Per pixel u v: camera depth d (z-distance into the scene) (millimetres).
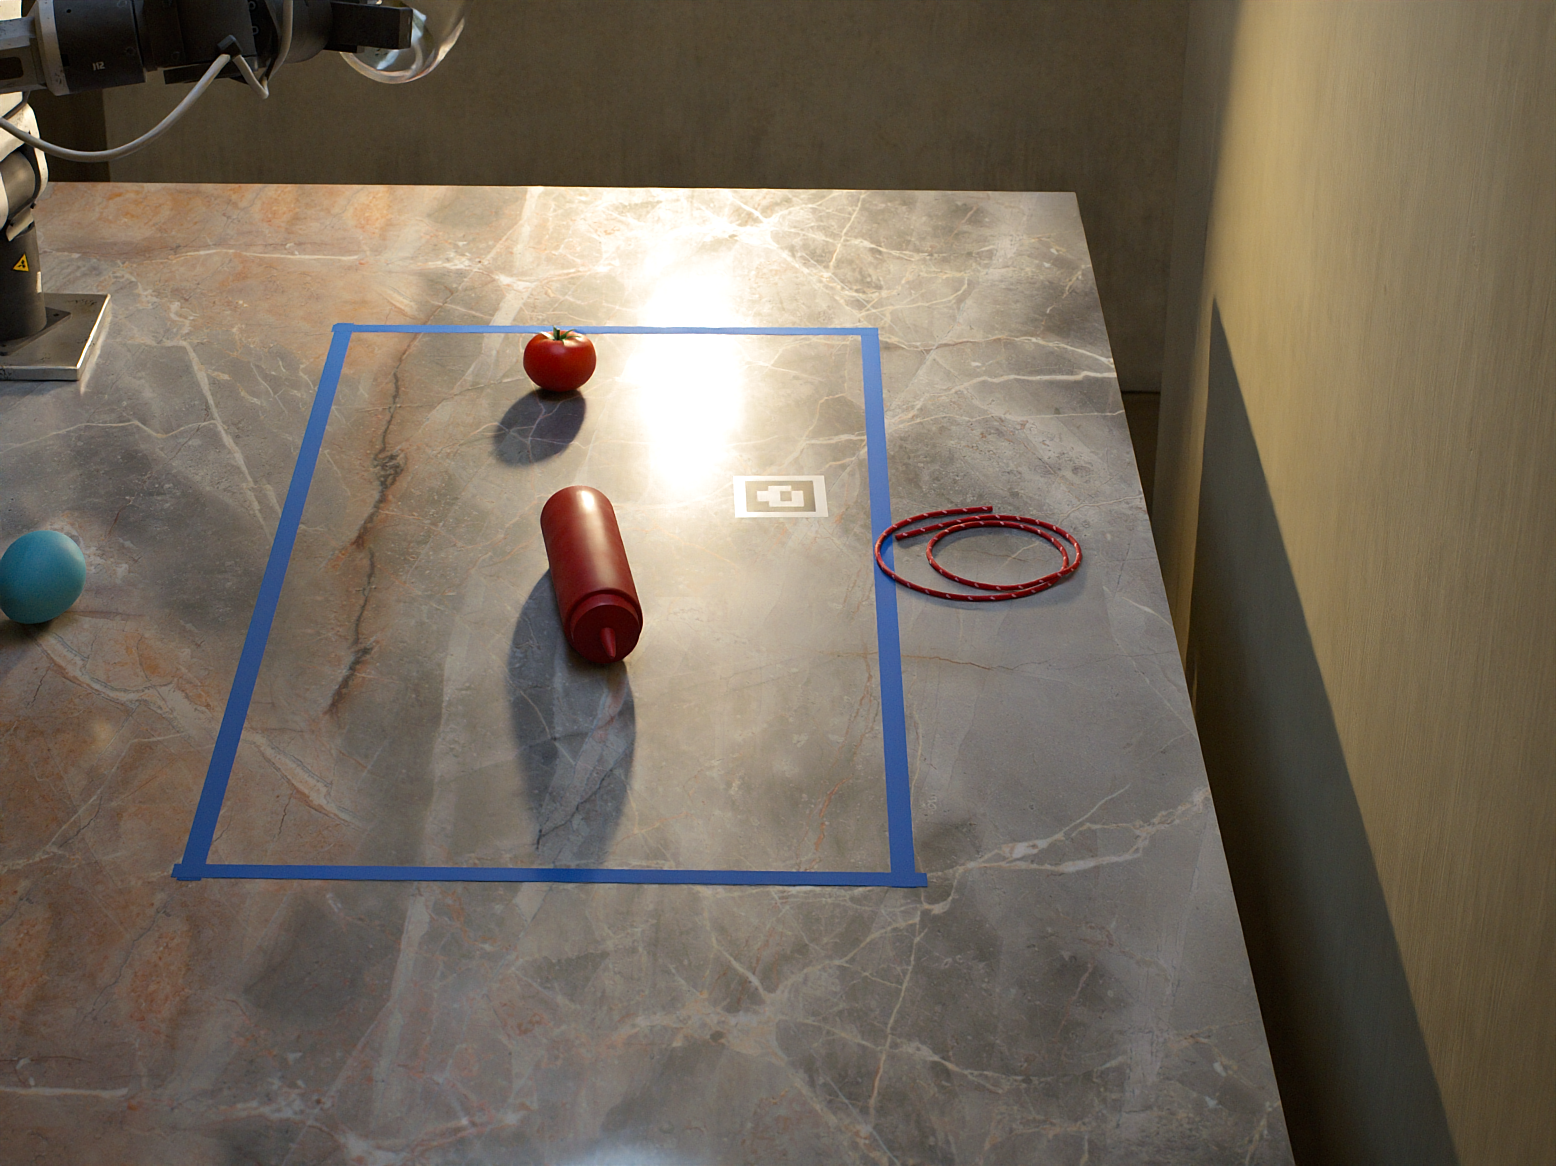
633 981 1943
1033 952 1974
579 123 4435
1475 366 1911
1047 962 1965
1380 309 2216
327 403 2636
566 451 2565
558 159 4459
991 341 2758
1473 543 1910
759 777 2145
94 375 2679
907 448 2577
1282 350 2646
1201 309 3159
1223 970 1960
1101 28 4366
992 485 2522
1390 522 2169
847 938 1985
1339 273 2381
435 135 4444
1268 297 2726
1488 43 1888
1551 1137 1699
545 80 4407
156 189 3037
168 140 4451
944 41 4376
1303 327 2542
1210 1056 1885
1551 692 1713
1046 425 2616
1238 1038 1900
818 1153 1803
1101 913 2012
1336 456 2383
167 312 2791
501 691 2239
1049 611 2347
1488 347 1877
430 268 2881
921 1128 1824
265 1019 1906
